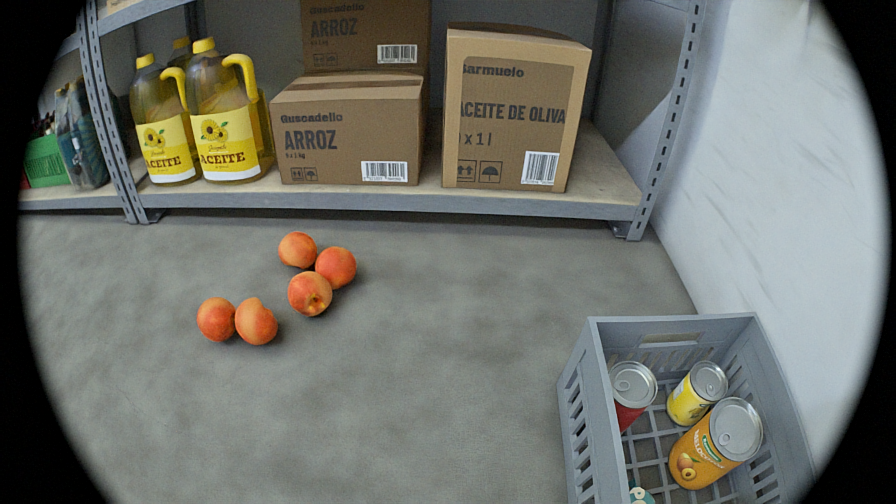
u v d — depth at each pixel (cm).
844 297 30.3
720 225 62.4
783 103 42.0
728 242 59.7
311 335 62.0
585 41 111.4
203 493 37.1
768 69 44.0
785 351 41.3
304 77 80.6
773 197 47.0
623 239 86.3
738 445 34.1
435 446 48.6
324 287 62.6
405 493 42.8
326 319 65.0
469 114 70.1
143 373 49.9
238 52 110.4
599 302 70.9
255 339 55.5
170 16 96.6
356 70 85.4
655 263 80.1
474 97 68.0
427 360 60.0
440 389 56.0
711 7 56.0
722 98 58.9
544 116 70.2
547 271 77.1
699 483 37.9
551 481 44.5
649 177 74.7
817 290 36.1
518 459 47.3
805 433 29.0
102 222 81.7
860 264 27.7
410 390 55.6
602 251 82.6
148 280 67.1
